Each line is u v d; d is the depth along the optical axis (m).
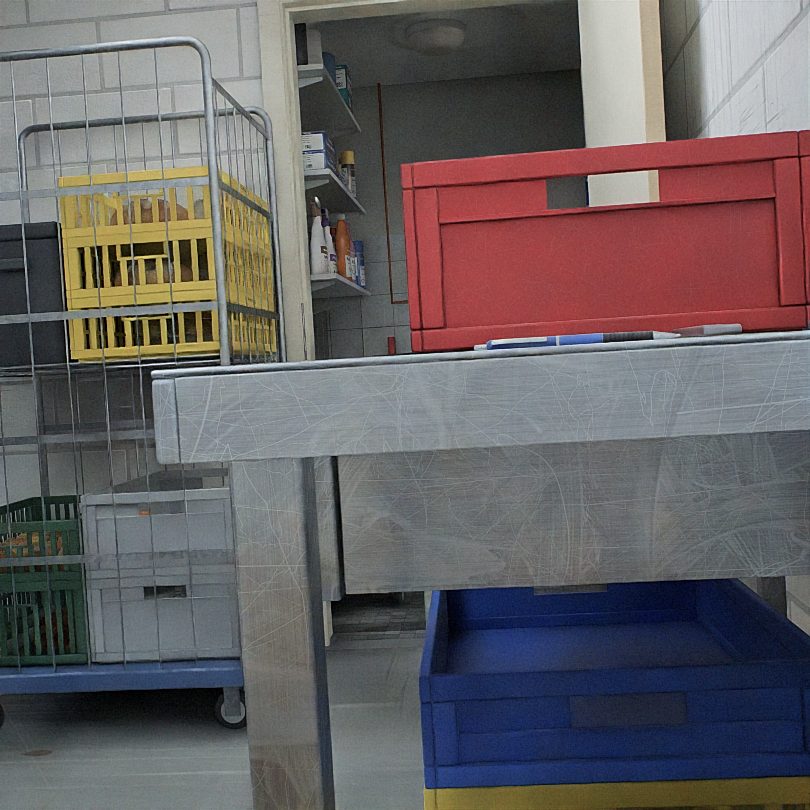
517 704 1.015
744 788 0.995
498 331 1.051
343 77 4.263
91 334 2.609
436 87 4.886
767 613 1.188
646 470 0.840
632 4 2.262
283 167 3.237
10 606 2.653
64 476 3.354
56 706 2.883
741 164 1.023
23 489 3.368
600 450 0.843
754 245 1.025
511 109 4.859
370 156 4.925
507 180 1.045
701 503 0.837
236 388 0.492
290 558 0.505
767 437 0.831
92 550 2.628
